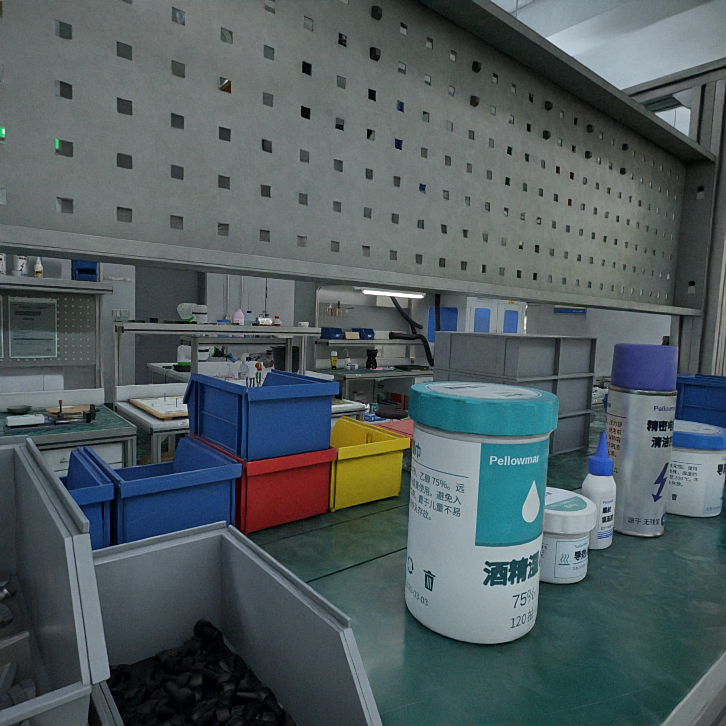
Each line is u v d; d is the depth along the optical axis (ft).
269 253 1.476
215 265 1.209
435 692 0.969
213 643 1.017
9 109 1.067
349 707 0.745
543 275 2.370
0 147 1.063
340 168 20.835
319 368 18.235
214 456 1.668
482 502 1.086
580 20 9.328
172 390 11.071
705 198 3.195
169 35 1.250
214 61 1.325
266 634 0.939
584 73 2.132
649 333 21.328
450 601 1.123
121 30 1.184
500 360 2.565
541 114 2.243
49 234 0.994
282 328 12.026
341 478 1.847
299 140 1.503
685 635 1.184
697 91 3.224
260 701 0.869
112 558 0.958
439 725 0.890
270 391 1.594
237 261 1.243
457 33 1.872
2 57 1.052
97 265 9.825
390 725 0.885
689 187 3.262
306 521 1.754
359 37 1.602
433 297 20.386
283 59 1.447
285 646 0.886
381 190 1.715
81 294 9.705
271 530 1.668
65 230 1.151
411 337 20.234
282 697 0.898
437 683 0.993
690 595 1.366
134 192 1.234
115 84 1.186
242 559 1.010
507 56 2.062
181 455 1.889
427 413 1.127
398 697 0.952
